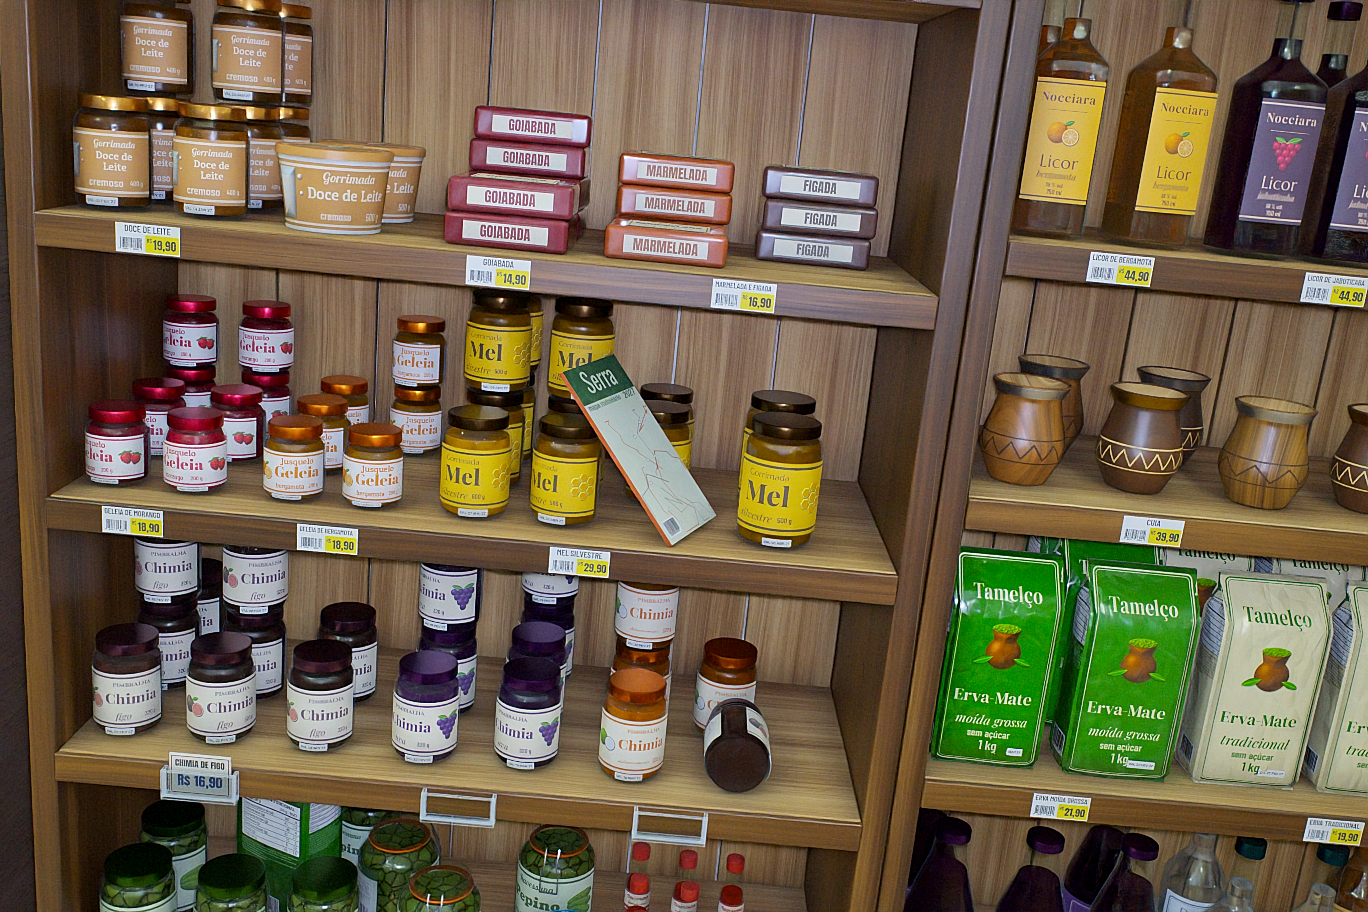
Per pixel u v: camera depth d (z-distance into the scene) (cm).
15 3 120.2
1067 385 137.4
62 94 128.4
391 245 125.4
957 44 128.9
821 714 166.5
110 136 127.0
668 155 141.0
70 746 141.5
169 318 154.5
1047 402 135.1
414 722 142.5
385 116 156.1
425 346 155.0
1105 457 139.1
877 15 146.1
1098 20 152.5
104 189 128.2
